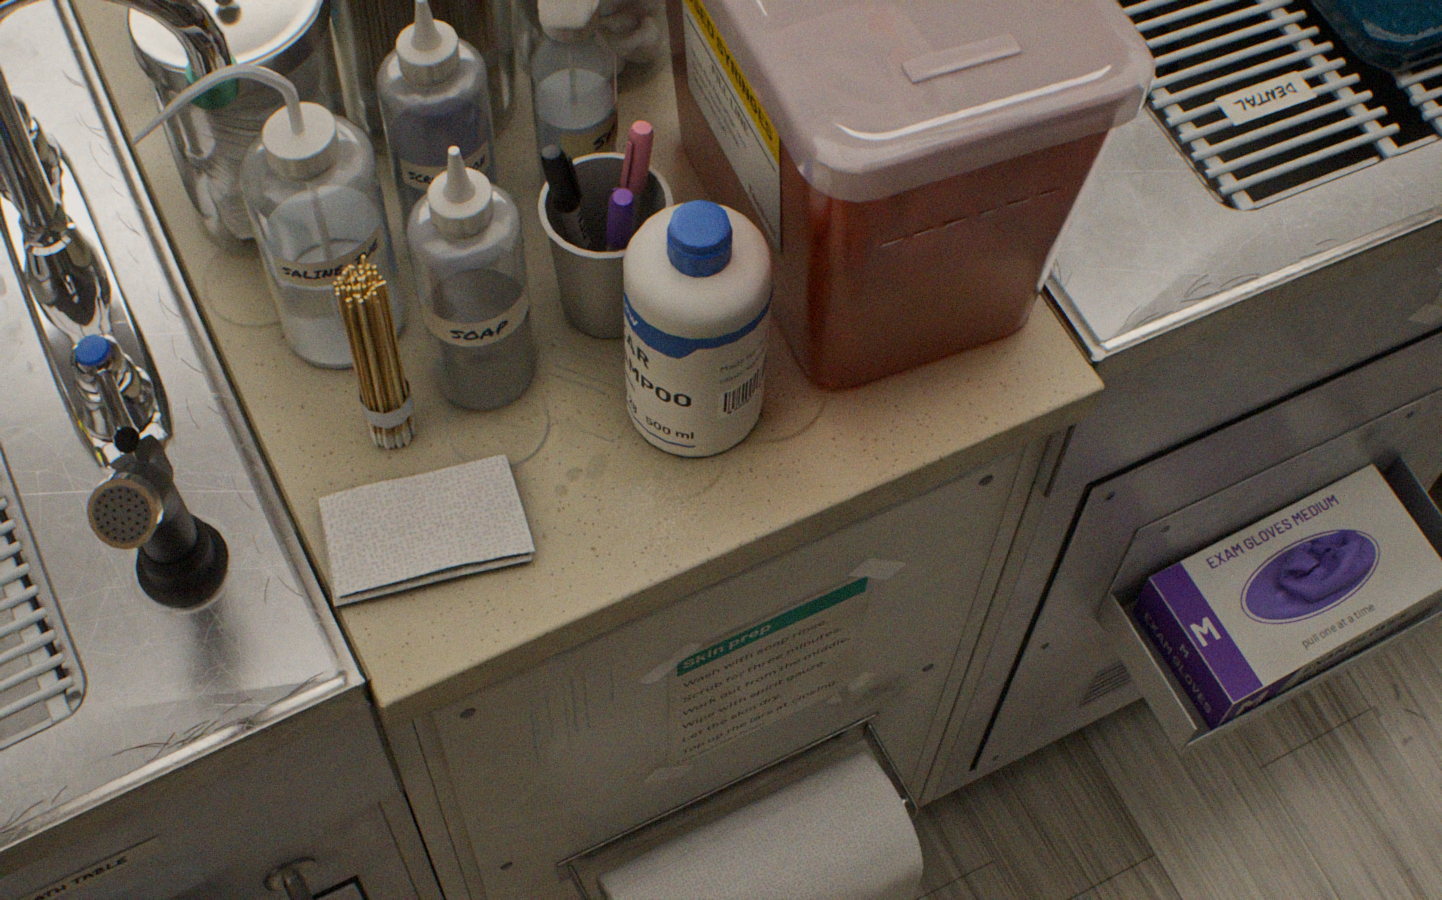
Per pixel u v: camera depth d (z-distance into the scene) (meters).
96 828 1.005
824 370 1.083
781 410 1.099
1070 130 0.906
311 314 1.040
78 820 0.986
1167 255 1.156
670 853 1.475
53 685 1.016
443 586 1.047
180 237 1.126
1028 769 2.009
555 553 1.058
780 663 1.330
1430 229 1.182
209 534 1.044
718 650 1.252
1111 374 1.144
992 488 1.239
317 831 1.204
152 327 1.101
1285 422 1.406
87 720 1.007
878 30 0.907
